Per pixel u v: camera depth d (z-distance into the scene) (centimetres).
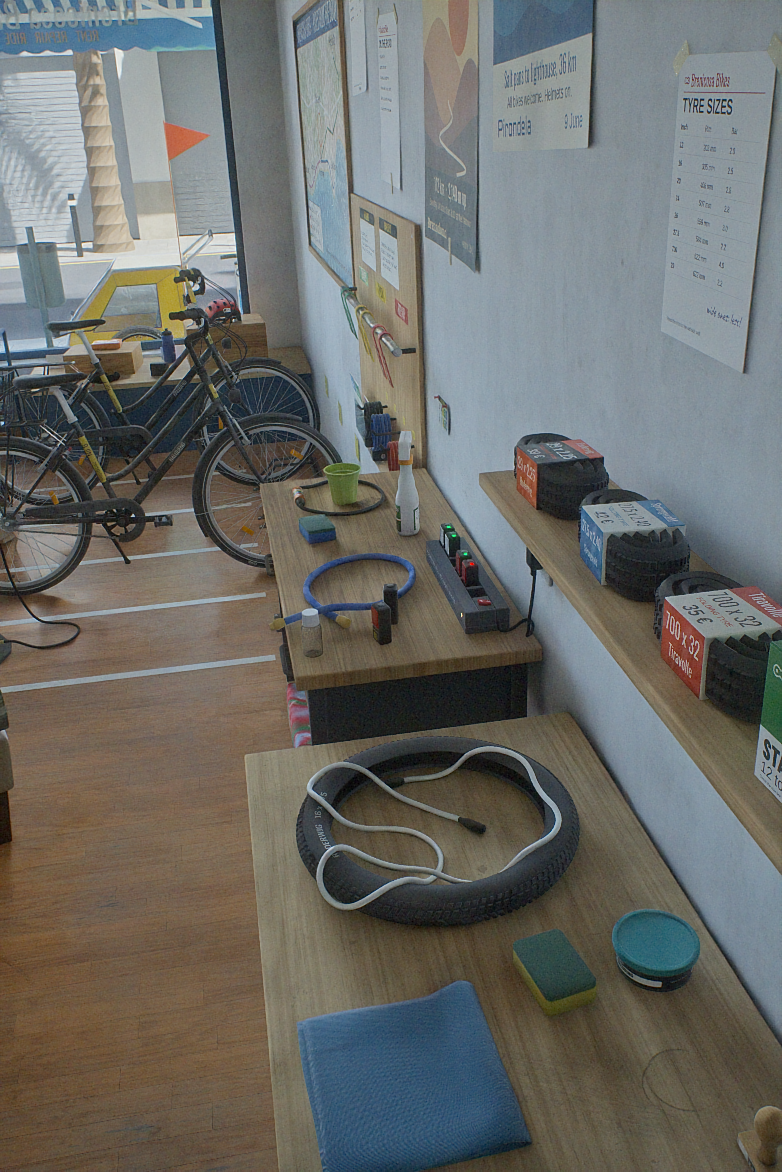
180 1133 203.3
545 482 134.8
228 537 486.2
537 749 167.4
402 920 131.6
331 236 441.7
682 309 119.9
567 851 139.3
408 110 259.7
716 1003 119.4
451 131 218.3
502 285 193.6
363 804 156.2
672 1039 115.1
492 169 191.6
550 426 174.5
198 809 297.5
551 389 171.7
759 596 97.8
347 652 189.2
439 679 190.2
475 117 198.5
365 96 320.7
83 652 387.9
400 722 192.5
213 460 431.3
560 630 181.7
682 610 95.9
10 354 647.9
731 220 106.5
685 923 125.5
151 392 527.4
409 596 209.6
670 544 111.8
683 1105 107.6
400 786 159.9
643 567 109.9
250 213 626.6
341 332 449.6
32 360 647.0
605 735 164.2
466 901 130.7
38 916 260.4
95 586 442.0
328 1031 117.2
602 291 144.5
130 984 238.7
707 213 111.4
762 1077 110.2
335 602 208.5
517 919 133.0
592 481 132.3
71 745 330.7
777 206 98.2
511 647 188.3
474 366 221.8
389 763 165.0
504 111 179.5
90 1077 216.0
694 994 120.7
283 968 127.1
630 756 154.1
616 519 117.0
